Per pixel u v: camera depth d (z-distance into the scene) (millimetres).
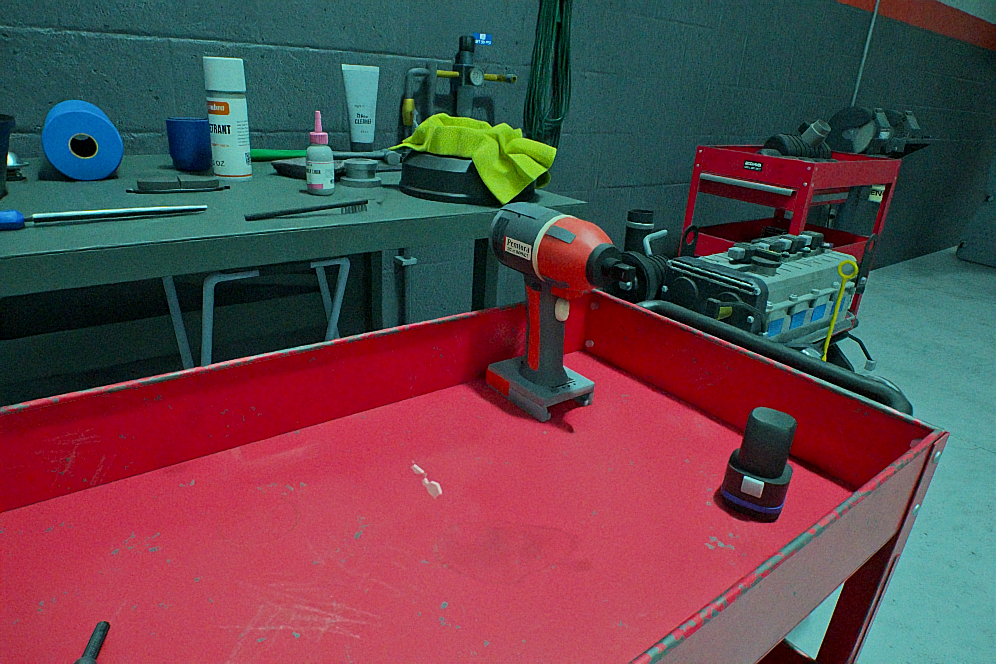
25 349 1281
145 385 483
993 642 1313
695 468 569
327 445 565
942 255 4926
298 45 1512
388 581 418
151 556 423
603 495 523
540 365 647
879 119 2882
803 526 500
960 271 4462
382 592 409
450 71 1742
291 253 817
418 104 1764
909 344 2985
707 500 525
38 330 1377
